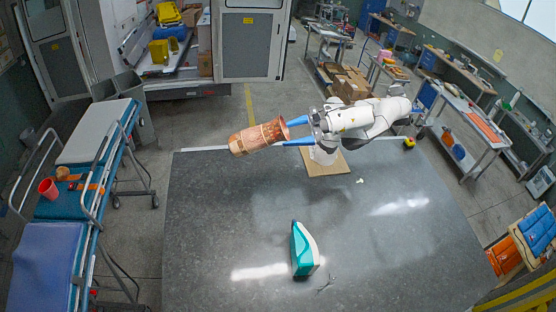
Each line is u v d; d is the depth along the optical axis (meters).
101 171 1.088
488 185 2.802
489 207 2.486
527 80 2.815
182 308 0.766
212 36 2.327
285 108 3.413
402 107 0.945
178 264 0.895
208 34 2.648
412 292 0.896
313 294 0.882
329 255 1.017
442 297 0.869
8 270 1.099
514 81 3.128
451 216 1.231
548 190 2.529
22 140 2.019
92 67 2.130
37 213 0.801
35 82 2.302
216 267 0.917
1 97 1.586
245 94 3.570
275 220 1.120
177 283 0.835
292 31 5.321
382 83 4.594
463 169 2.666
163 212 2.012
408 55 5.471
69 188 0.937
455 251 1.056
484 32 3.569
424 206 1.271
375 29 7.549
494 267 1.619
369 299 0.875
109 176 1.132
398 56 6.382
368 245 1.068
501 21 3.043
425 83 2.908
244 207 1.150
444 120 3.947
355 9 8.187
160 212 2.006
